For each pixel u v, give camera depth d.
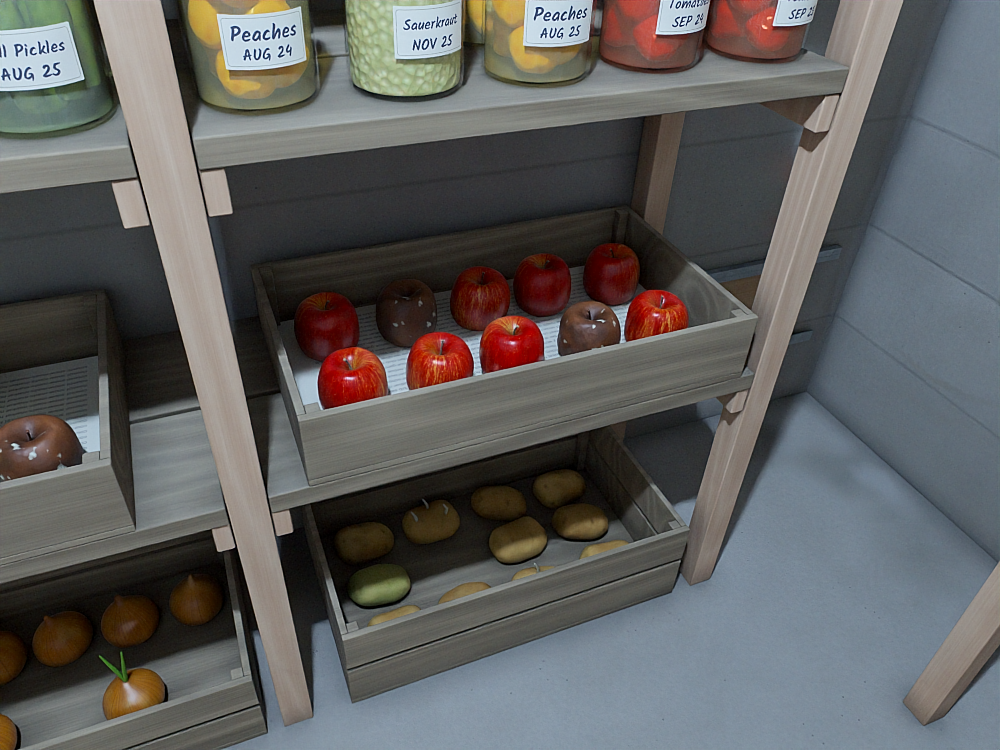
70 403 0.840
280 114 0.573
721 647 1.115
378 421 0.751
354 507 1.233
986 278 1.168
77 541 0.698
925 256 1.258
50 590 1.097
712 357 0.887
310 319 0.877
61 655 1.020
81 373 0.881
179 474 0.775
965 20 1.115
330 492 0.783
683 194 1.154
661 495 1.145
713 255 1.254
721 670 1.086
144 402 0.858
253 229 0.931
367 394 0.800
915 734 1.022
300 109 0.582
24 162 0.501
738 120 1.112
